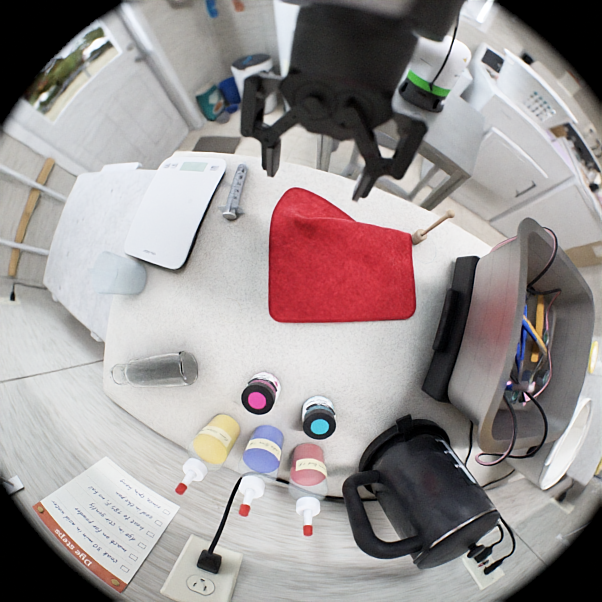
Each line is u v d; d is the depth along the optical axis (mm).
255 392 249
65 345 351
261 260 313
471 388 176
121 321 309
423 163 1200
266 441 254
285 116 112
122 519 97
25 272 359
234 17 415
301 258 310
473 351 195
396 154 141
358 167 1112
